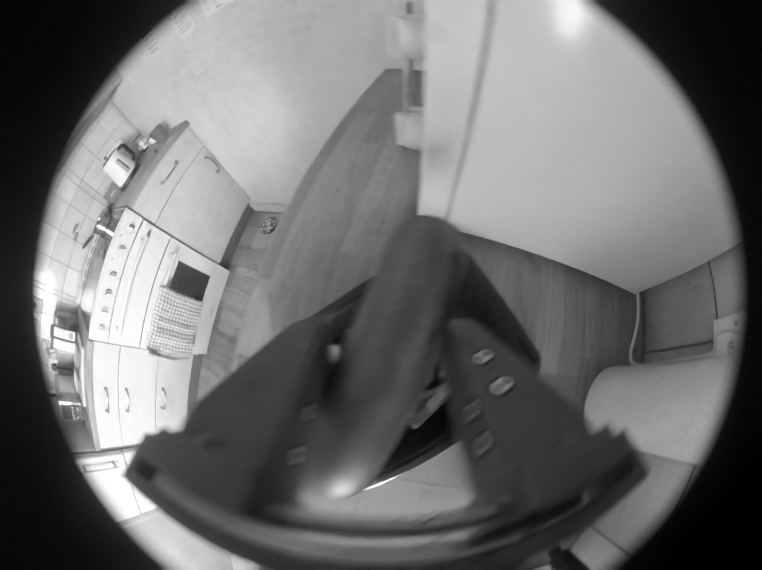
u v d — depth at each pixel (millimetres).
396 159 290
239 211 1196
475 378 66
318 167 297
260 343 235
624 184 87
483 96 86
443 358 99
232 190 1071
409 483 184
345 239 260
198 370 1105
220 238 1101
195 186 790
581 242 171
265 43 285
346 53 357
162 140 505
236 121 608
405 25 70
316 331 90
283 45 308
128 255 492
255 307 246
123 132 346
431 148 140
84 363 247
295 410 58
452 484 180
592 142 77
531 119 87
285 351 77
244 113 570
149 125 461
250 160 875
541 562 106
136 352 577
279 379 63
